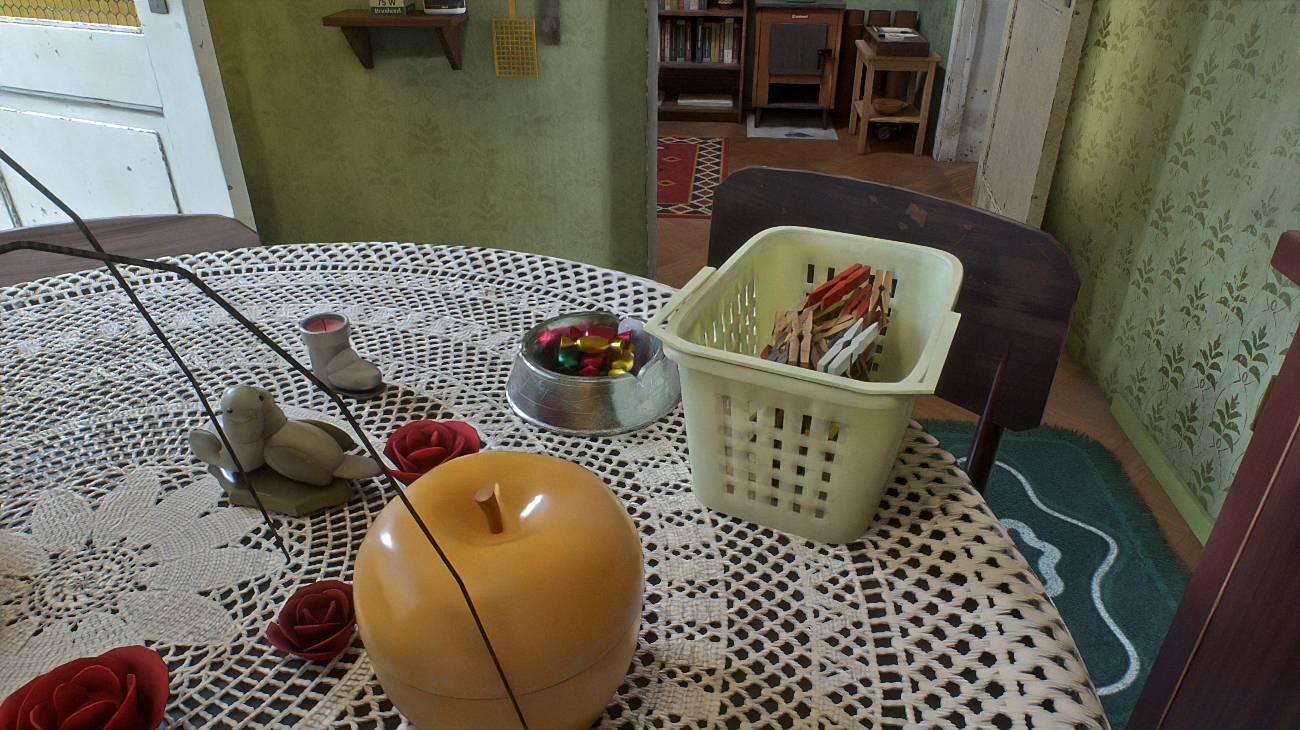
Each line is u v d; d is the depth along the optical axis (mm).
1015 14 2663
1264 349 1505
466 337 782
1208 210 1703
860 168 3831
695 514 564
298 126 1904
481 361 743
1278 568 629
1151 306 1917
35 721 376
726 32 4372
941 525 545
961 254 869
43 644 464
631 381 642
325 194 1980
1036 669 454
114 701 393
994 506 1744
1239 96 1611
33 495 578
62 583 505
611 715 429
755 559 529
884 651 463
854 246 659
